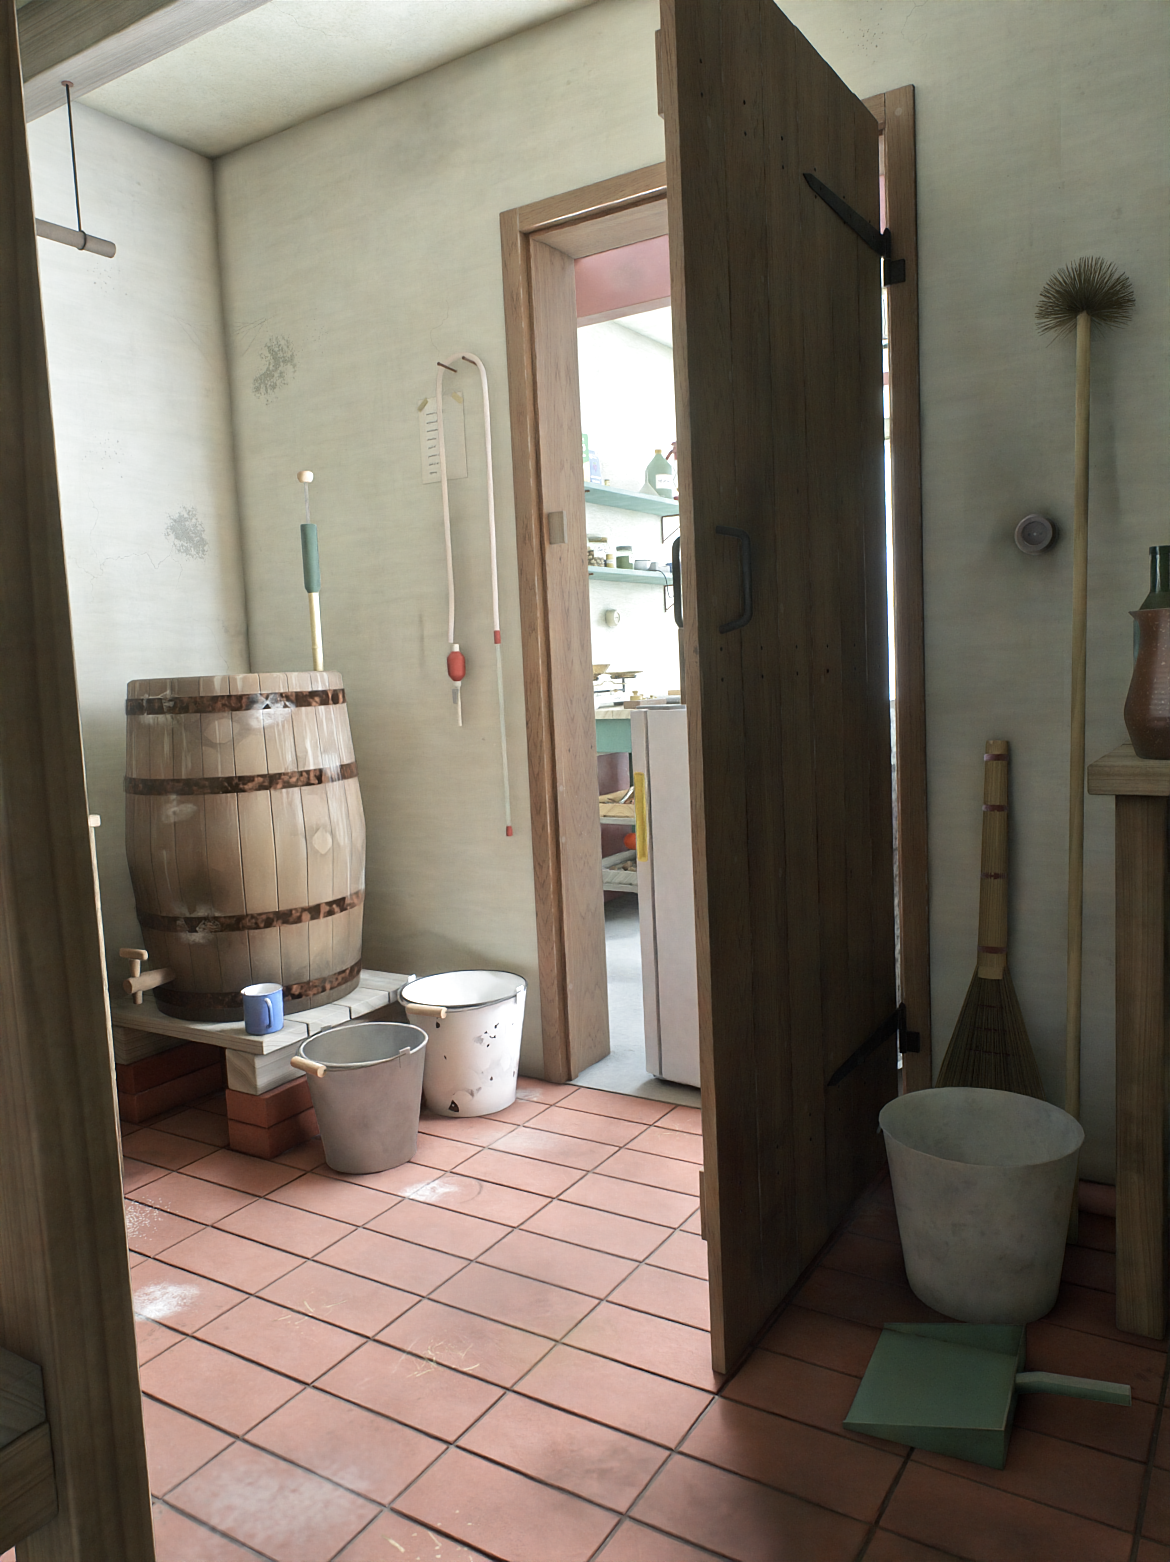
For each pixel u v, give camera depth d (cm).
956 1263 161.4
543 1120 242.9
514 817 263.7
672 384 506.6
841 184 185.9
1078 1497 128.6
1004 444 198.5
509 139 244.8
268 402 290.9
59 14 217.1
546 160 240.5
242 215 288.7
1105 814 196.3
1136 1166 155.5
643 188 228.1
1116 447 189.3
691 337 141.1
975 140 195.7
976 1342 156.4
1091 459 191.5
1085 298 181.6
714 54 145.5
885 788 209.6
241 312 292.6
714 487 147.1
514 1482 135.2
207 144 283.6
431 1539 126.9
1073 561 183.6
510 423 251.1
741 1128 156.8
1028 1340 158.0
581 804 269.0
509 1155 226.2
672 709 247.8
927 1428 136.9
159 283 279.4
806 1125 177.7
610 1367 156.4
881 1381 150.4
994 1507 127.7
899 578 209.5
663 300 372.4
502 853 266.7
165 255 280.7
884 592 207.6
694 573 143.0
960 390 201.4
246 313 291.7
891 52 201.4
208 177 291.4
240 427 297.2
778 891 166.9
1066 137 188.2
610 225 244.2
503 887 267.6
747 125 154.3
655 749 251.3
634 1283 177.4
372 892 290.2
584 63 233.4
